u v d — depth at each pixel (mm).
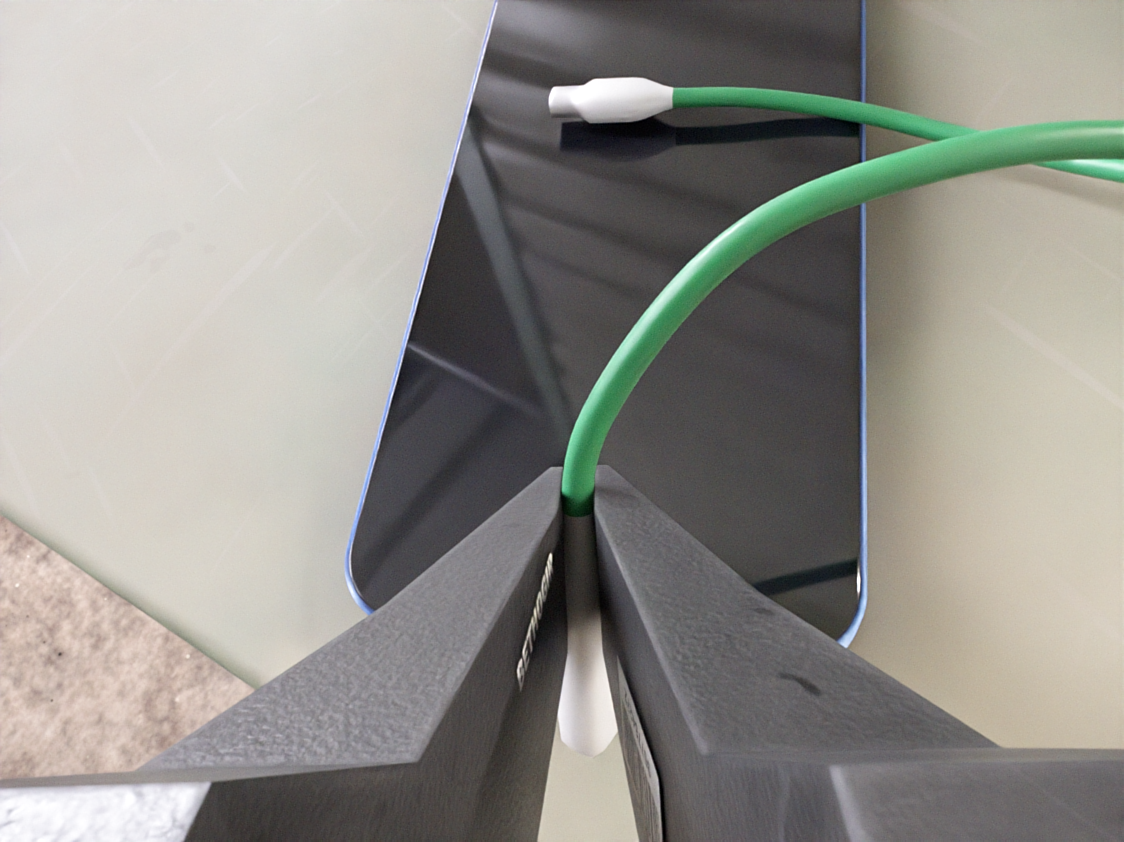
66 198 209
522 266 161
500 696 68
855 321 143
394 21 216
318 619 147
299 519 157
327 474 160
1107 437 135
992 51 174
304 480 160
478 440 145
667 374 145
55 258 201
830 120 164
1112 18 172
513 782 72
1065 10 175
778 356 143
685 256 155
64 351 187
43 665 1286
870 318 153
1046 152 79
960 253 155
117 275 194
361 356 171
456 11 213
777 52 175
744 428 138
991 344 146
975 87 171
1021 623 126
